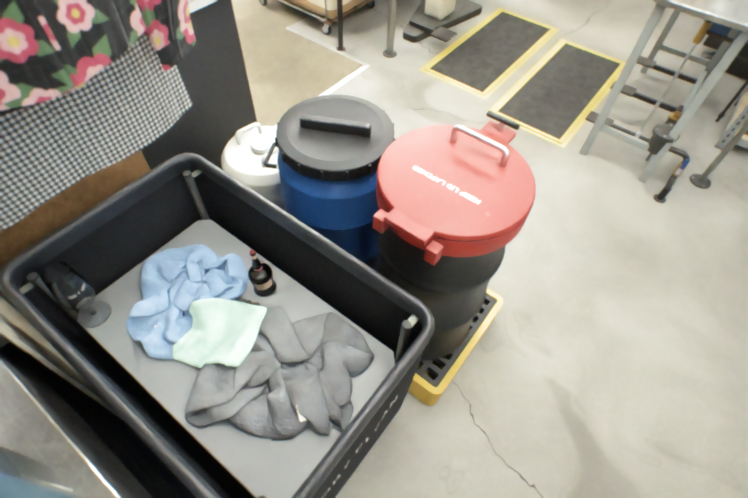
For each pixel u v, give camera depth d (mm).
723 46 2513
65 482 746
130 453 1200
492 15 3227
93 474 762
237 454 975
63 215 1411
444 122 2491
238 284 1180
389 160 1078
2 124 691
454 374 1480
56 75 648
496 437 1510
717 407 1595
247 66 2748
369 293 1103
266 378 1042
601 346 1721
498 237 978
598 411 1573
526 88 2701
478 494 1407
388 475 1431
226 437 995
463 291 1156
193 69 1516
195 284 1192
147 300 1155
